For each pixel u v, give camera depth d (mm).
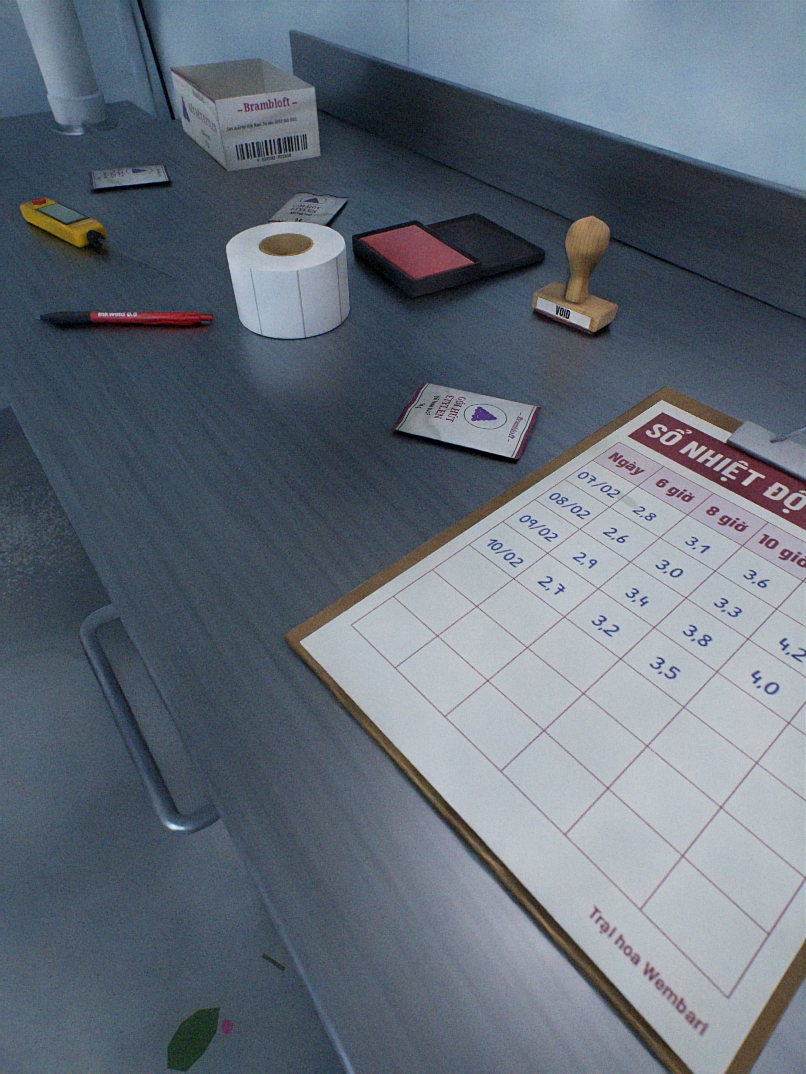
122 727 370
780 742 270
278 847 248
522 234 647
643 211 600
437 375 473
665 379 468
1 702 1253
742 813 250
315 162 796
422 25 764
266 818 255
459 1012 213
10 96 1412
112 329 518
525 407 440
